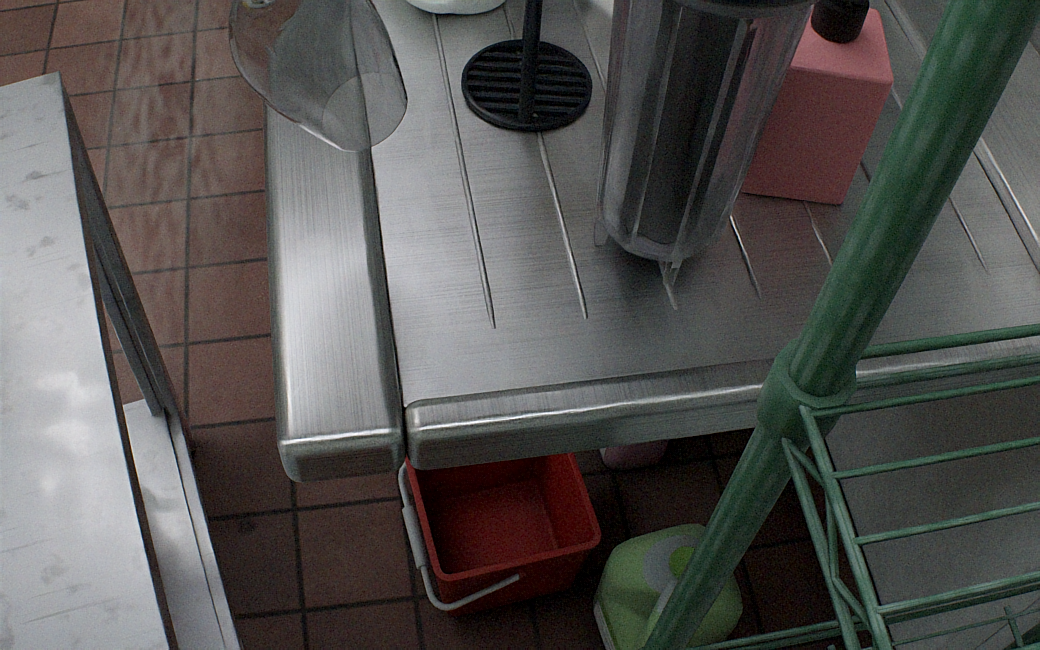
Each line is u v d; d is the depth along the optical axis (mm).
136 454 1427
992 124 810
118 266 1206
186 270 1798
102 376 808
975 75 277
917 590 1253
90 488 753
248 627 1448
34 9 2189
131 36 2143
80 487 753
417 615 1475
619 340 686
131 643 688
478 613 1482
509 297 701
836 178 740
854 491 1416
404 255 717
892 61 867
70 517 738
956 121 291
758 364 665
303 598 1478
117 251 1187
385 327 669
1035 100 832
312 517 1552
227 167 1939
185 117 2010
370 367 648
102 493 751
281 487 1577
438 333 682
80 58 2099
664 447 1587
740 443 1662
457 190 753
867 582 372
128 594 708
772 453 457
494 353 676
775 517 1591
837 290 369
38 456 764
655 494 1604
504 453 656
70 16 2177
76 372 809
